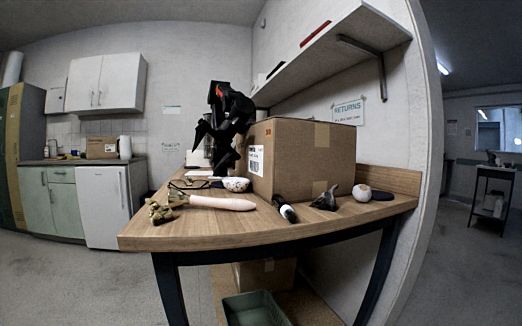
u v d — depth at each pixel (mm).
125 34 1754
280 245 353
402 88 470
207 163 1172
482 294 500
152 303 923
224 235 274
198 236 264
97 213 1336
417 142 430
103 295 867
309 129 429
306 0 934
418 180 421
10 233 1026
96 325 612
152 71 1916
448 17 1041
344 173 477
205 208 388
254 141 523
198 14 1851
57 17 1132
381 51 509
